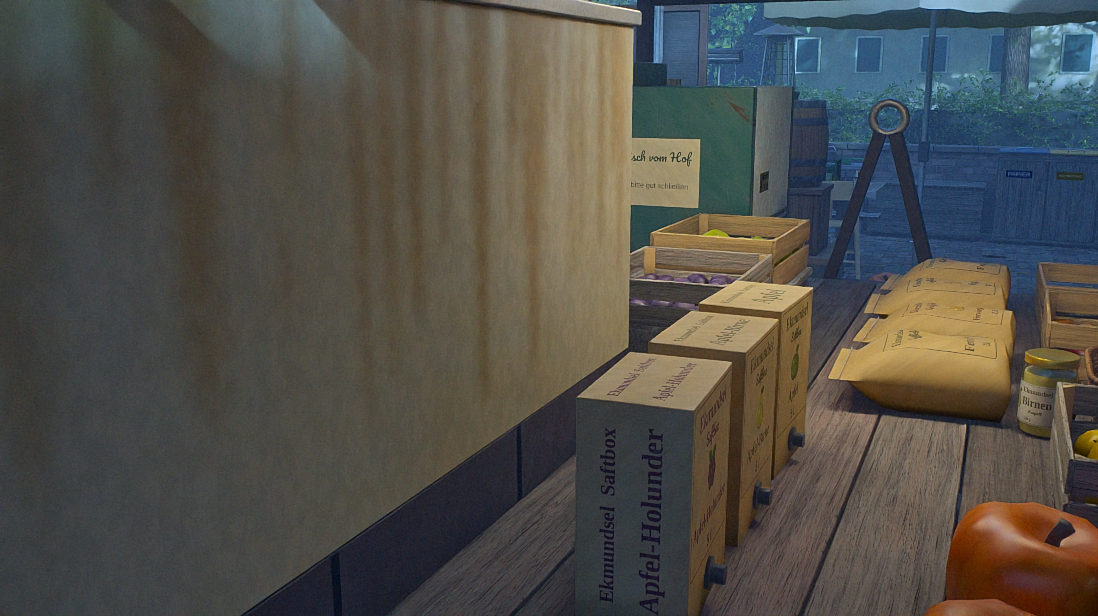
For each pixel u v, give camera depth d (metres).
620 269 1.691
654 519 1.033
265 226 0.863
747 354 1.213
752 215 2.494
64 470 0.693
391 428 1.077
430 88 1.088
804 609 1.142
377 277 1.027
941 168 10.738
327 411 0.969
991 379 1.686
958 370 1.707
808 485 1.457
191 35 0.765
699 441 1.028
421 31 1.061
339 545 1.007
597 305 1.607
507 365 1.325
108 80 0.698
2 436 0.646
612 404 1.024
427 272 1.117
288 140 0.880
